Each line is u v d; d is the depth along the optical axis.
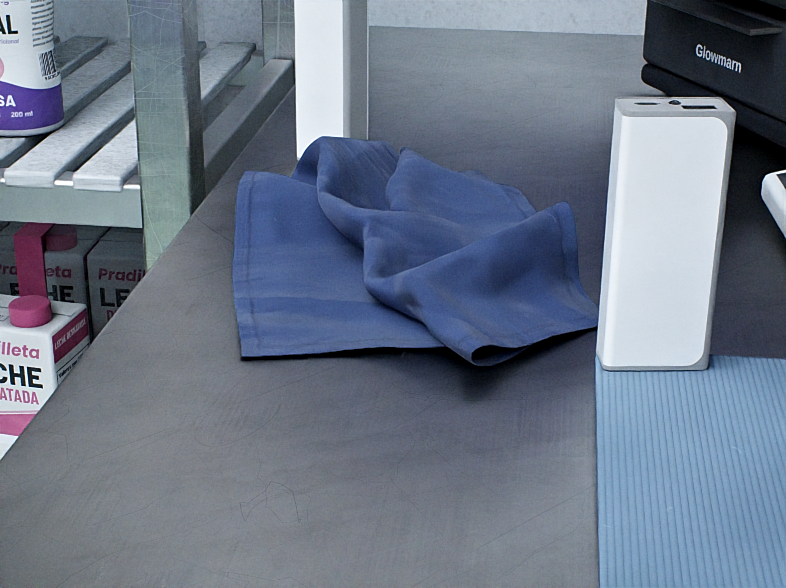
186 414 0.530
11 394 1.028
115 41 1.267
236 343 0.591
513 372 0.566
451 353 0.583
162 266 0.672
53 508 0.467
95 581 0.428
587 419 0.529
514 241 0.610
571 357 0.580
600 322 0.564
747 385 0.548
